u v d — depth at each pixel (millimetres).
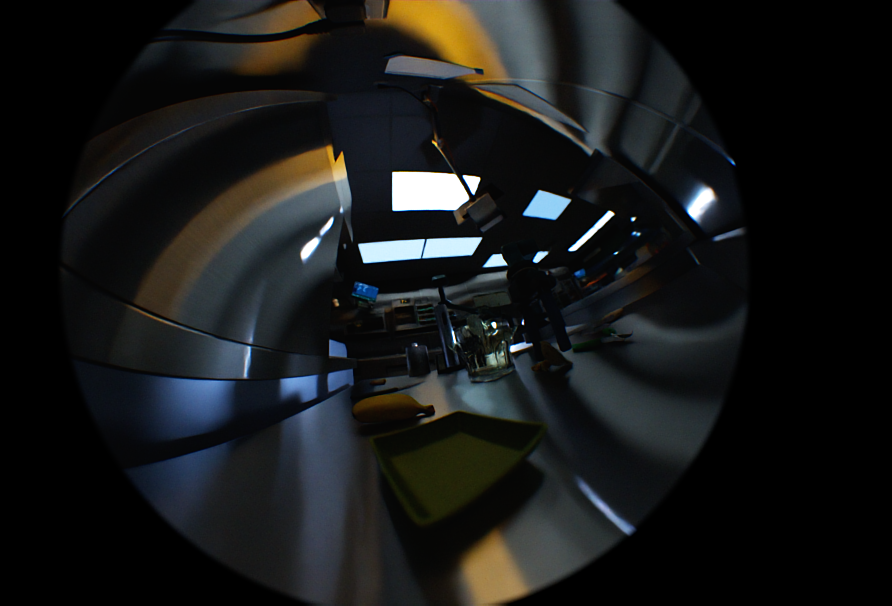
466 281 3895
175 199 52
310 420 134
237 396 103
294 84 249
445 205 2105
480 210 1060
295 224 295
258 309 174
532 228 2721
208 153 74
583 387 76
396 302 3072
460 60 146
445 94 768
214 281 105
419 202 2019
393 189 1797
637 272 223
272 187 205
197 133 51
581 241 3397
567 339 146
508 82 189
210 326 92
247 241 160
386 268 3361
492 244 3085
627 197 412
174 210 54
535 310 508
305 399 242
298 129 249
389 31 73
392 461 63
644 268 197
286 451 63
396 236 2559
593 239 3382
